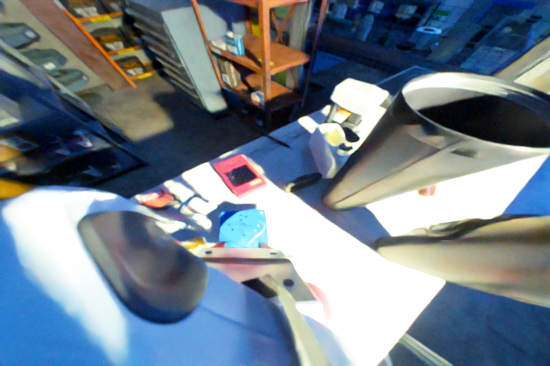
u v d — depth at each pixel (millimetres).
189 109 2250
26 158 1239
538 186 1527
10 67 1028
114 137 1712
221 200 446
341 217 415
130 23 2150
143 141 1929
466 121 195
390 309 316
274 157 525
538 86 420
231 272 100
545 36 310
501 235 163
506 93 160
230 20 1350
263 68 1078
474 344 969
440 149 134
